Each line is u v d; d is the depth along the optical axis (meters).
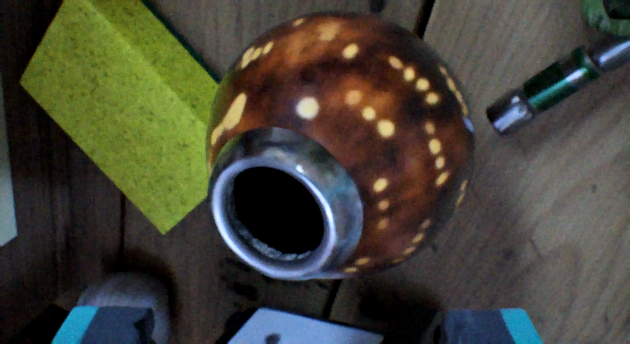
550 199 0.241
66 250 0.395
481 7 0.219
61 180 0.360
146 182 0.291
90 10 0.256
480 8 0.219
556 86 0.207
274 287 0.334
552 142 0.230
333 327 0.291
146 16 0.271
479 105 0.236
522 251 0.257
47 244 0.374
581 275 0.251
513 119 0.219
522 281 0.264
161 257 0.364
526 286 0.265
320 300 0.323
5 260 0.344
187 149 0.269
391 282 0.296
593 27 0.189
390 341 0.271
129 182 0.295
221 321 0.368
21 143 0.317
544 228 0.248
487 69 0.228
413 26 0.233
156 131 0.271
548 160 0.234
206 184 0.274
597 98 0.216
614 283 0.246
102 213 0.369
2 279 0.349
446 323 0.125
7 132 0.304
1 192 0.317
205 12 0.270
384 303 0.305
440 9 0.225
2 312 0.361
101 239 0.382
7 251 0.342
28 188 0.336
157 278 0.361
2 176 0.313
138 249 0.370
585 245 0.244
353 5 0.239
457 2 0.221
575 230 0.243
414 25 0.232
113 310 0.120
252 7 0.259
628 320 0.251
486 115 0.225
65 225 0.383
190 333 0.387
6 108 0.297
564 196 0.238
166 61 0.264
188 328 0.386
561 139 0.228
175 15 0.278
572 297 0.257
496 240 0.260
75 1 0.257
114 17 0.259
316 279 0.317
